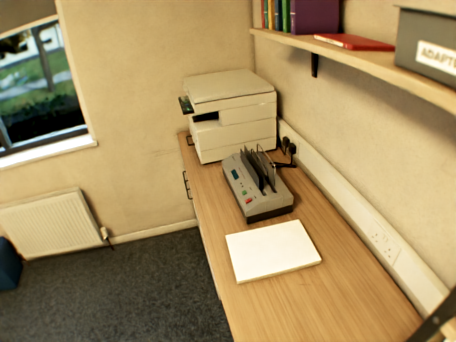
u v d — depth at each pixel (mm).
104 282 1839
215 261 936
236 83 1395
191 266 1957
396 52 412
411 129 644
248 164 1157
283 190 1093
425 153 611
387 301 731
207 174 1382
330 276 842
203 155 1413
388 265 831
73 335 1461
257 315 754
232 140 1415
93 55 1396
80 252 2085
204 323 1573
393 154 734
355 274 835
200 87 1382
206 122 1411
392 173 754
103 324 1551
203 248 2098
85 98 1511
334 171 1057
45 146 1681
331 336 670
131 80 1547
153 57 1515
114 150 1751
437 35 318
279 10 812
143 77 1561
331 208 1112
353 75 830
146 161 1866
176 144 1866
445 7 431
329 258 904
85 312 1618
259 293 817
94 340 1448
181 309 1661
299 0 699
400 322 663
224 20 1512
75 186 1794
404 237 739
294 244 951
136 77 1547
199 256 2033
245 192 1092
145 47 1469
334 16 750
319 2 715
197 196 1242
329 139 1076
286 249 936
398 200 746
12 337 1371
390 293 752
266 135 1458
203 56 1599
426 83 344
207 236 1037
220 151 1430
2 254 1656
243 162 1236
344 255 906
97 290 1777
